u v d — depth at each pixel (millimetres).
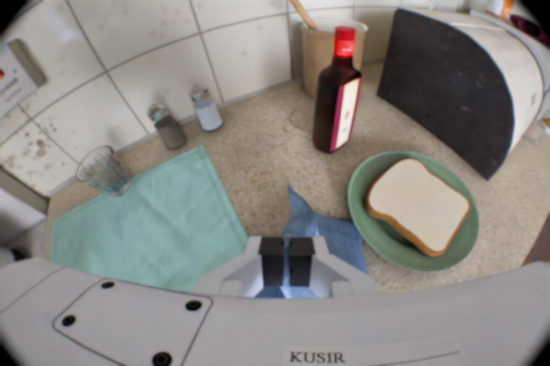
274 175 292
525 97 191
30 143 240
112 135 329
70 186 331
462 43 179
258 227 252
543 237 885
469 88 209
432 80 254
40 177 292
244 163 309
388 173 245
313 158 302
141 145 364
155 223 266
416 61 258
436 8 370
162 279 223
